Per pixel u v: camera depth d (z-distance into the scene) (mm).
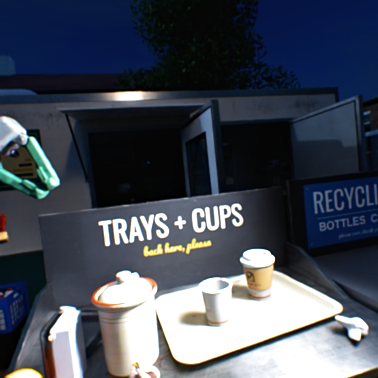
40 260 2349
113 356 489
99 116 2256
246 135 4739
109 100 2453
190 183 2429
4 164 2263
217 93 2693
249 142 4755
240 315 662
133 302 480
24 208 2312
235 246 927
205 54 9115
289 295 739
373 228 1044
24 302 2263
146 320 506
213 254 909
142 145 4319
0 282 2280
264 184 4840
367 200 1034
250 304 712
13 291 2069
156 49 9871
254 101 2796
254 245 944
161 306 723
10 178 444
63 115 2370
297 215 964
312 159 2566
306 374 457
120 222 835
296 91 2902
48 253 789
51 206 2362
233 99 2741
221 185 1769
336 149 2274
